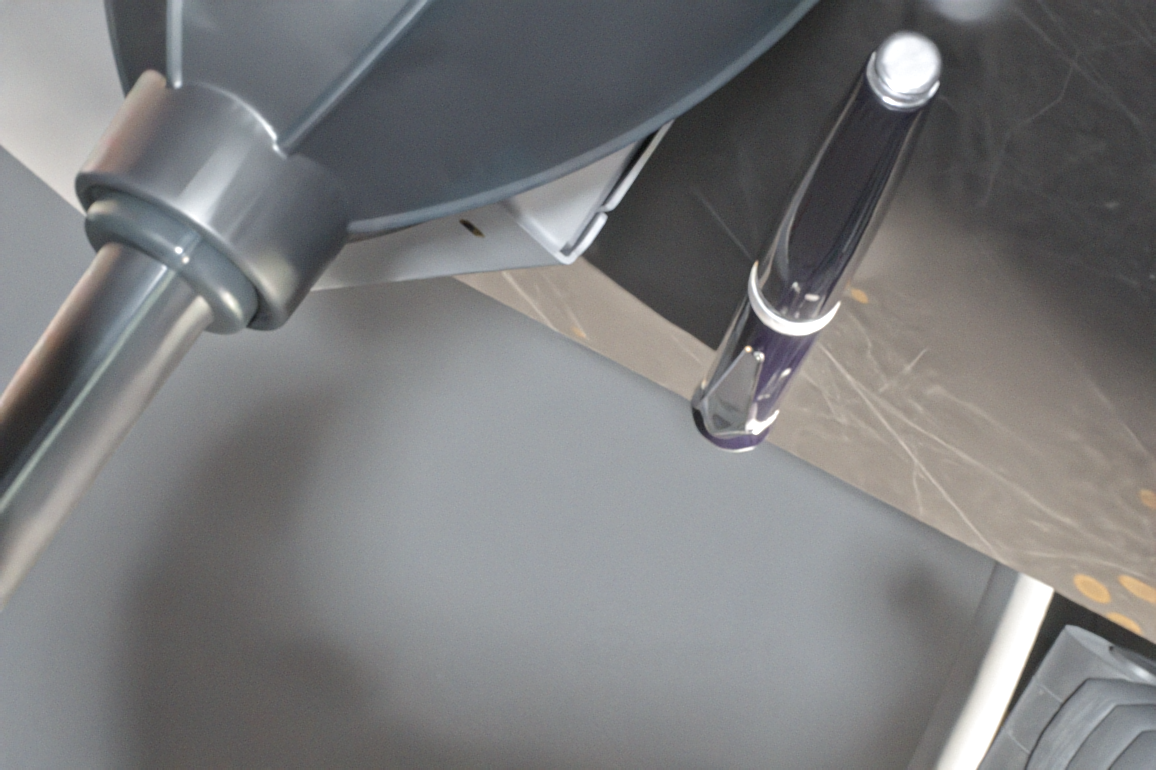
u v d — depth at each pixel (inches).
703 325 18.52
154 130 8.19
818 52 14.57
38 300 38.56
